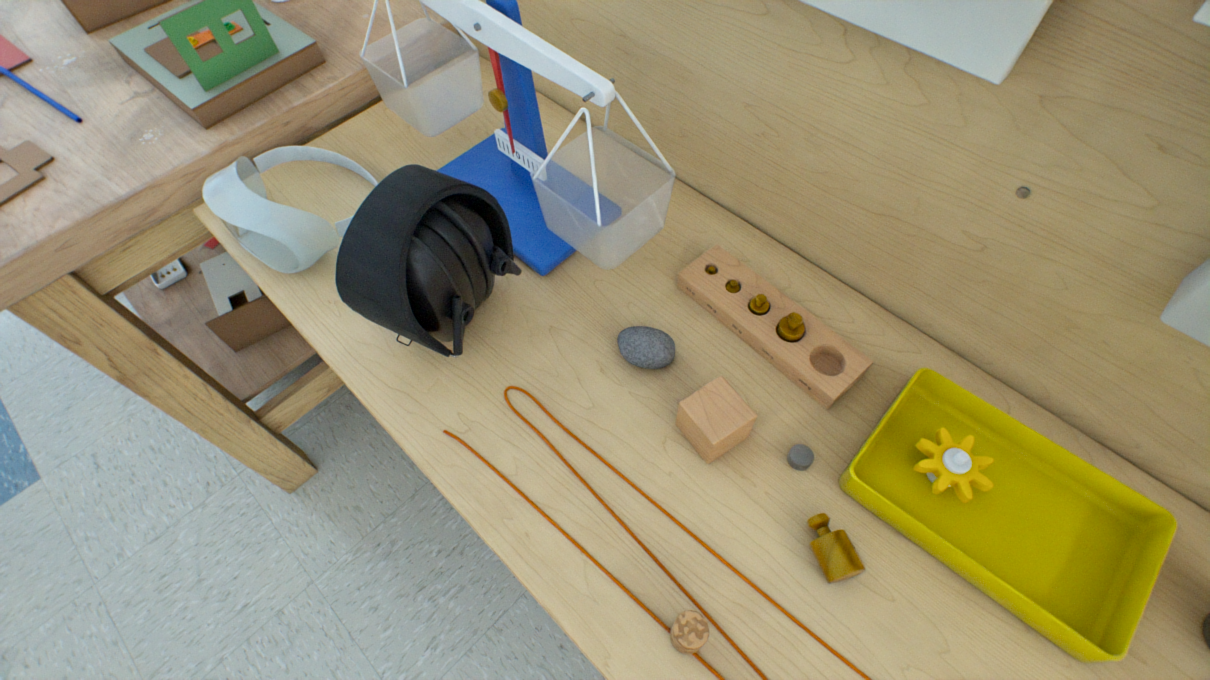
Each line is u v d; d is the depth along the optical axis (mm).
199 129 725
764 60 518
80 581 1186
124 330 797
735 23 516
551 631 1104
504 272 556
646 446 529
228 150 721
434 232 496
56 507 1269
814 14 460
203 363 1154
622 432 537
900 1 381
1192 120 339
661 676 436
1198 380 426
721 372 565
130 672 1097
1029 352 512
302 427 1344
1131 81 347
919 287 552
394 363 585
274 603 1150
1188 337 413
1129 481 497
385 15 841
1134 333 438
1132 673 425
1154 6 320
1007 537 474
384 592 1152
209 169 718
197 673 1092
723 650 443
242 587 1167
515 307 615
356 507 1242
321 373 1150
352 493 1258
